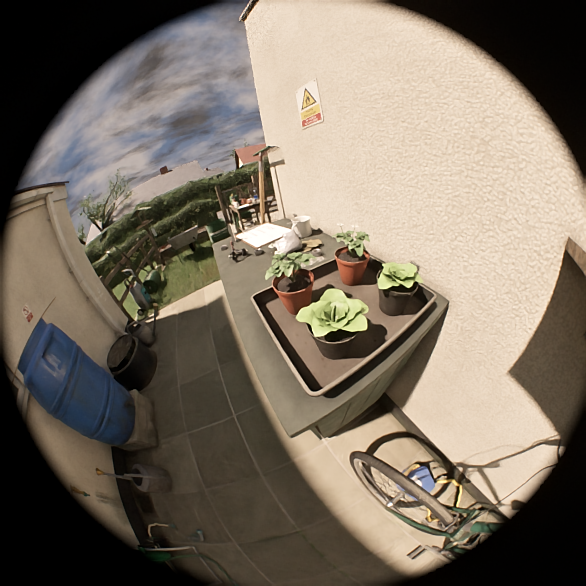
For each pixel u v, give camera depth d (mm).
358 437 808
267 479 649
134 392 850
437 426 510
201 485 557
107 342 1146
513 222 144
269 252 687
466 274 297
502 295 217
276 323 393
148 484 334
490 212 185
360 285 453
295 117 497
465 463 317
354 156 419
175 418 943
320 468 691
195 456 728
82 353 464
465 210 237
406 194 354
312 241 675
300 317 272
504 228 169
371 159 379
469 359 338
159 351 1484
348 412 496
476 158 150
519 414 140
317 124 443
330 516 423
